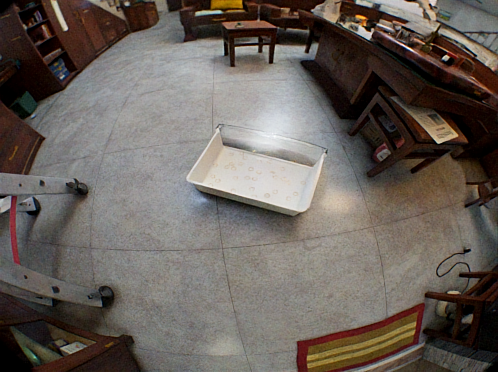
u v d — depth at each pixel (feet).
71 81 4.382
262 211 2.487
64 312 1.409
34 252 1.839
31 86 3.172
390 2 3.591
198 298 1.911
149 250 2.166
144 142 2.951
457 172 2.927
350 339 1.570
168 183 2.621
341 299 1.930
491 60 1.793
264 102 3.449
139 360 1.215
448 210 2.523
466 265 1.992
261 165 2.781
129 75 4.107
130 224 2.310
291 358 1.459
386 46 1.520
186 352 1.447
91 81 4.159
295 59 4.482
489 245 2.118
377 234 2.356
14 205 1.073
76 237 2.123
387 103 2.011
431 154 2.143
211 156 2.600
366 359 1.312
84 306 1.582
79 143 2.947
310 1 4.153
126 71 4.257
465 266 1.985
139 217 2.367
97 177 2.617
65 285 1.202
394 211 2.518
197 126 3.121
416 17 3.193
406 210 2.526
